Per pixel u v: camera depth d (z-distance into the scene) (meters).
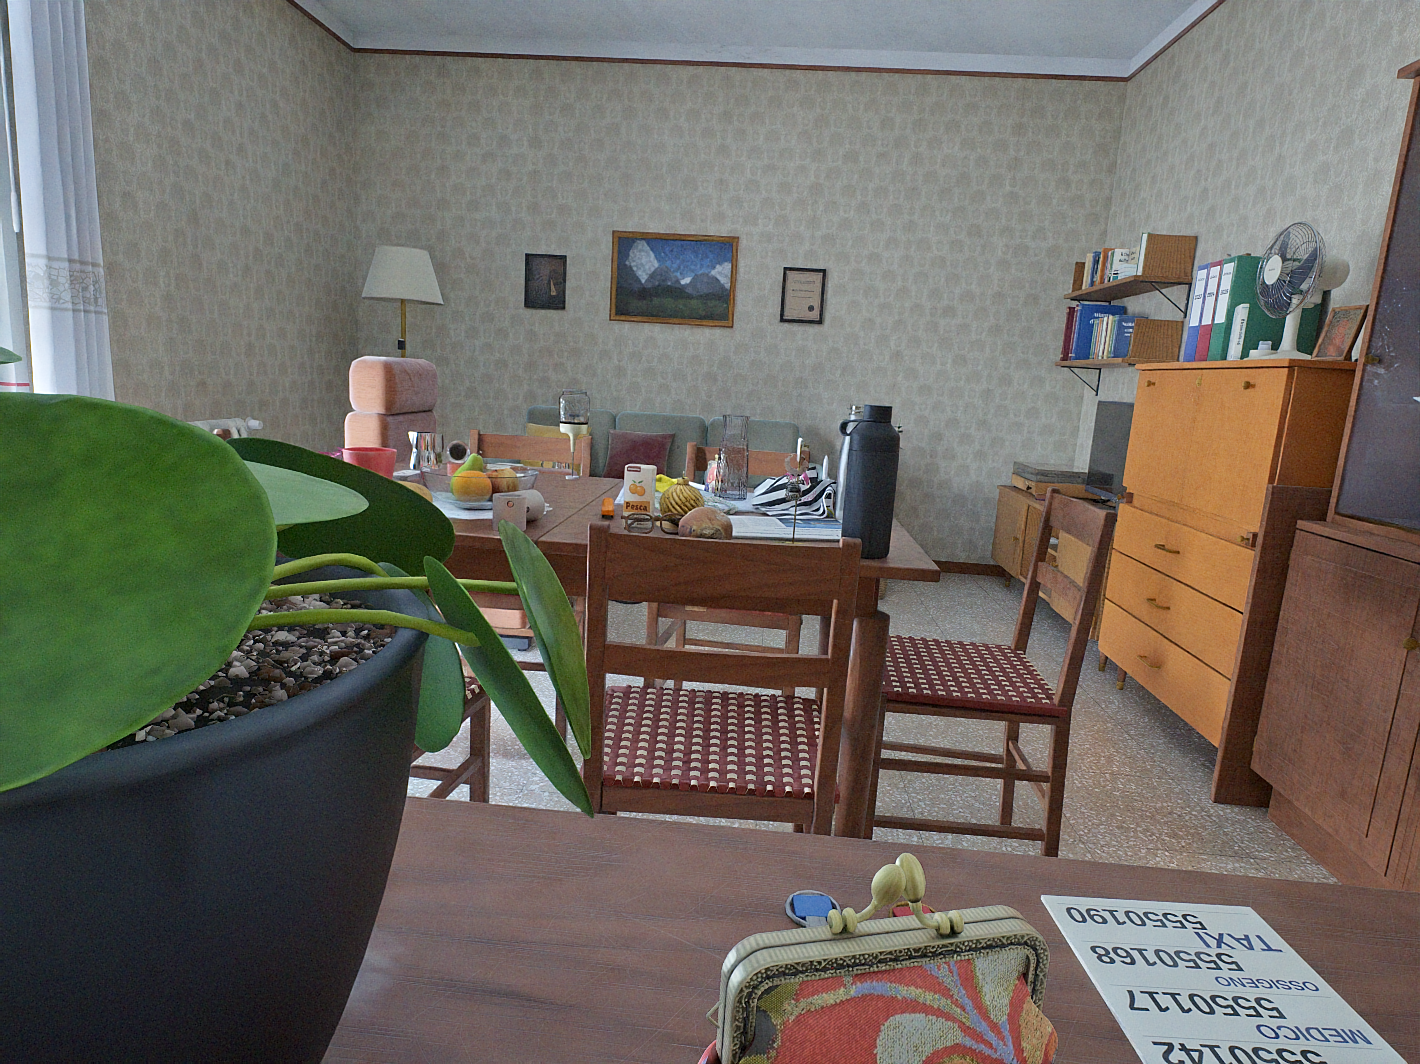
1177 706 2.541
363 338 4.933
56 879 0.132
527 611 0.208
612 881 0.350
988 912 0.215
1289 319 2.412
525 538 0.258
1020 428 4.743
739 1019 0.193
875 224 4.607
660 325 4.791
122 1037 0.147
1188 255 3.530
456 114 4.669
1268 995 0.303
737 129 4.573
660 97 4.573
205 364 3.628
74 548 0.130
